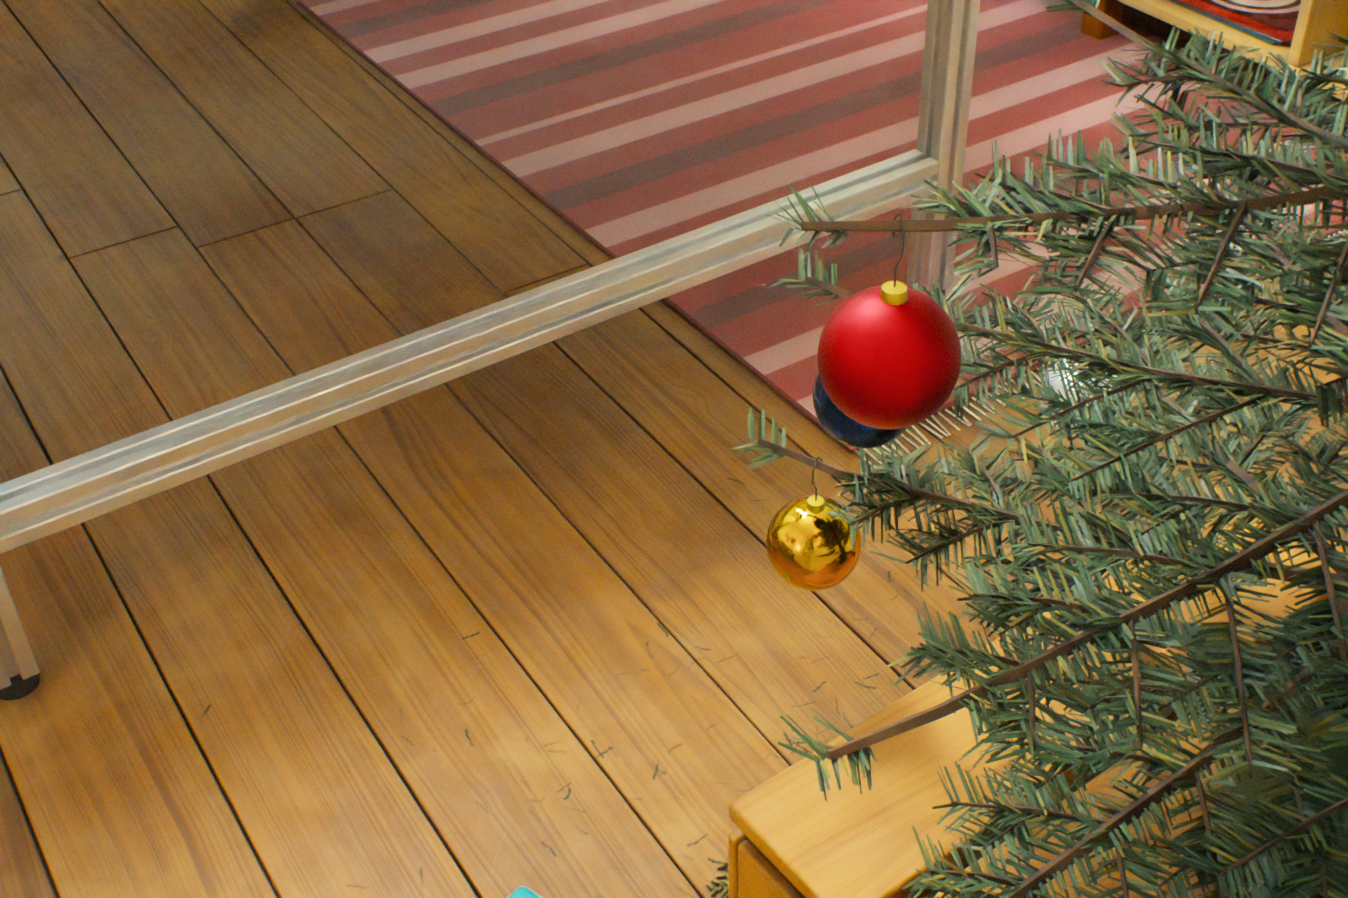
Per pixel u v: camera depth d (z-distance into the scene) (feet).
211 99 8.808
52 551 5.804
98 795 4.895
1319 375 6.565
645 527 5.863
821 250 7.382
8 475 6.164
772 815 3.148
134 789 4.911
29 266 7.410
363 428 6.374
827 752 2.003
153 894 4.600
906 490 3.028
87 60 9.247
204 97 8.830
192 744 5.053
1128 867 2.369
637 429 6.339
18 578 5.691
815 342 6.777
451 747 5.028
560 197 7.821
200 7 9.854
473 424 6.382
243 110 8.692
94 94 8.880
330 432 6.353
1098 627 2.189
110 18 9.737
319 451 6.256
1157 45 2.686
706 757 4.980
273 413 5.242
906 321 2.070
